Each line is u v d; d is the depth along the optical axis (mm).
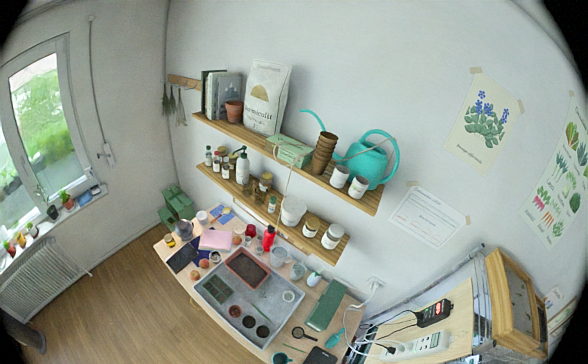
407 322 596
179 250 1055
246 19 638
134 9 644
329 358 715
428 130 478
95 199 1023
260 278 1012
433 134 472
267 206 926
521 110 218
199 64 942
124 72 913
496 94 270
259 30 640
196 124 1234
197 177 1598
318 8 474
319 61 585
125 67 896
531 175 247
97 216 1186
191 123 1272
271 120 709
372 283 891
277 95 641
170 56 1085
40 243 566
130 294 1226
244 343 742
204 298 884
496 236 405
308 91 670
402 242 705
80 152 872
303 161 608
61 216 760
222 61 834
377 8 374
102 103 880
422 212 600
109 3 445
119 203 1388
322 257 754
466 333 254
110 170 1187
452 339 289
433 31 315
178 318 1242
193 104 1153
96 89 779
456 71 334
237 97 850
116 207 1368
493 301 257
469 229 486
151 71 1108
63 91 539
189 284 926
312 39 553
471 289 356
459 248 536
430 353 325
